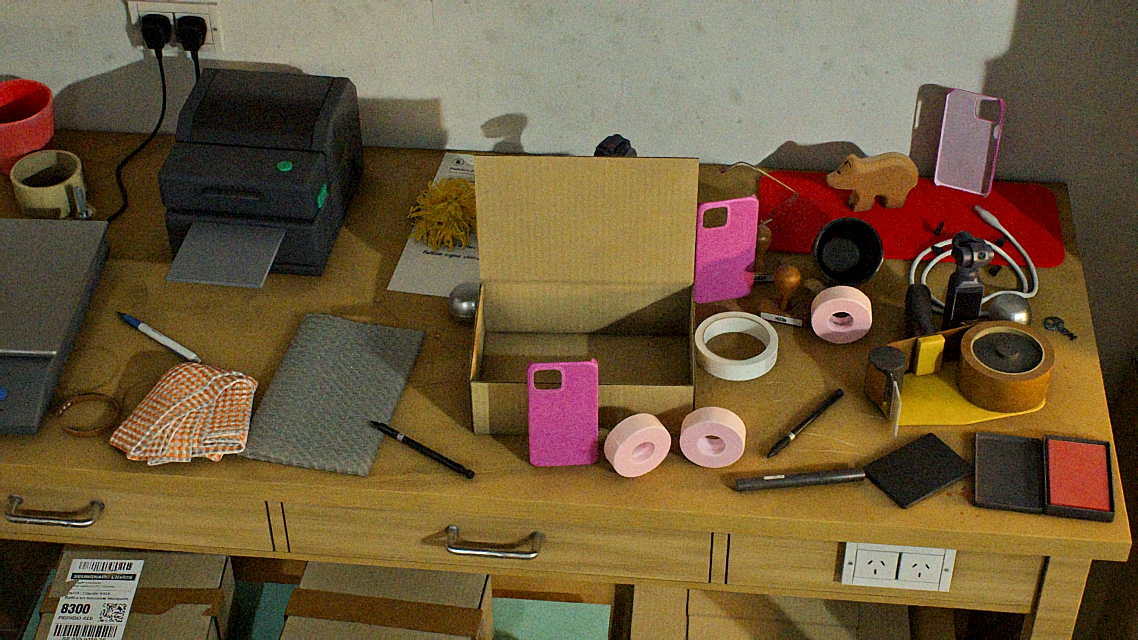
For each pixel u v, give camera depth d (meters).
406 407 2.029
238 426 1.967
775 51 2.280
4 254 2.154
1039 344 2.021
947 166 2.319
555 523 1.982
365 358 2.094
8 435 2.000
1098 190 2.365
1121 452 2.451
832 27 2.250
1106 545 1.869
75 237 2.179
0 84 2.380
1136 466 2.373
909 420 2.000
